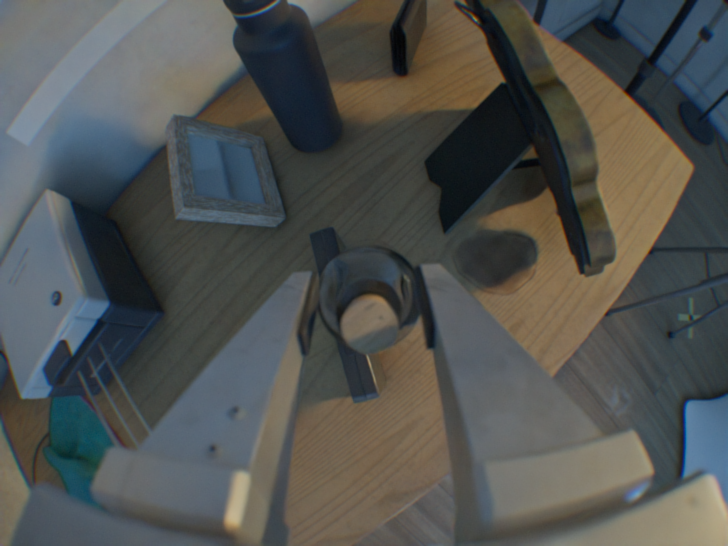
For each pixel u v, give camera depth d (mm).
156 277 433
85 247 329
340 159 429
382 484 357
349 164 427
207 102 485
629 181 381
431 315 95
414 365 377
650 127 389
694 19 757
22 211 336
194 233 437
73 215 340
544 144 203
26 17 162
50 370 274
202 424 61
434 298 98
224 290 417
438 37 452
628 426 955
